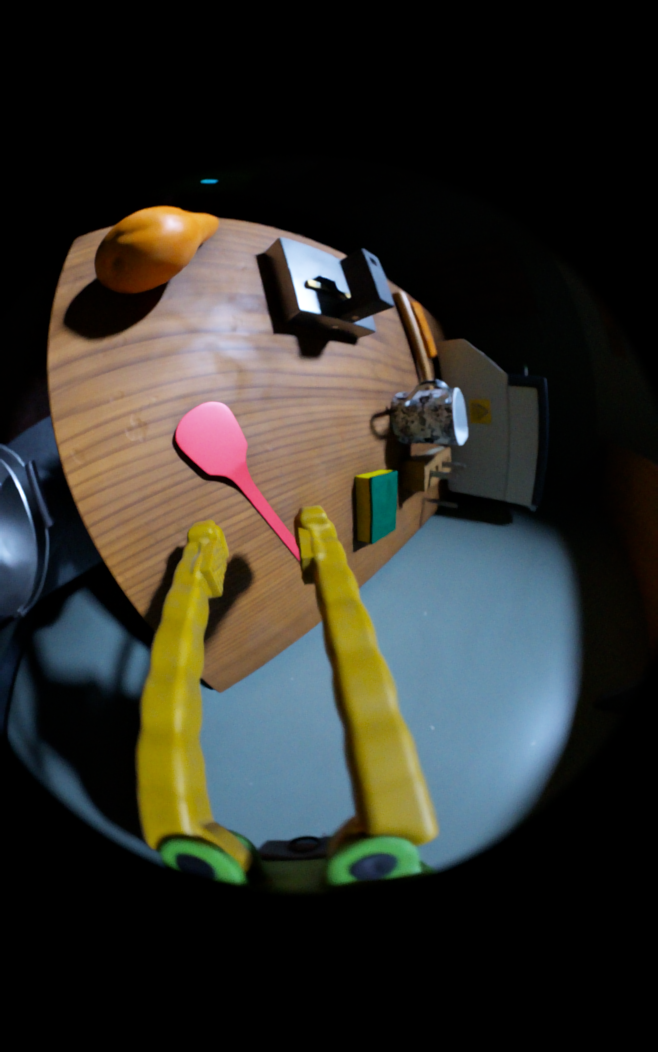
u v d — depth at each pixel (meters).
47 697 0.108
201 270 0.076
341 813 0.066
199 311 0.094
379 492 0.231
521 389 0.220
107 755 0.081
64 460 0.072
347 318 0.138
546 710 0.069
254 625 0.191
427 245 0.311
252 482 0.157
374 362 0.215
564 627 0.129
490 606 0.216
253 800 0.081
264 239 0.084
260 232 0.077
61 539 0.288
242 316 0.114
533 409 0.219
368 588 0.315
